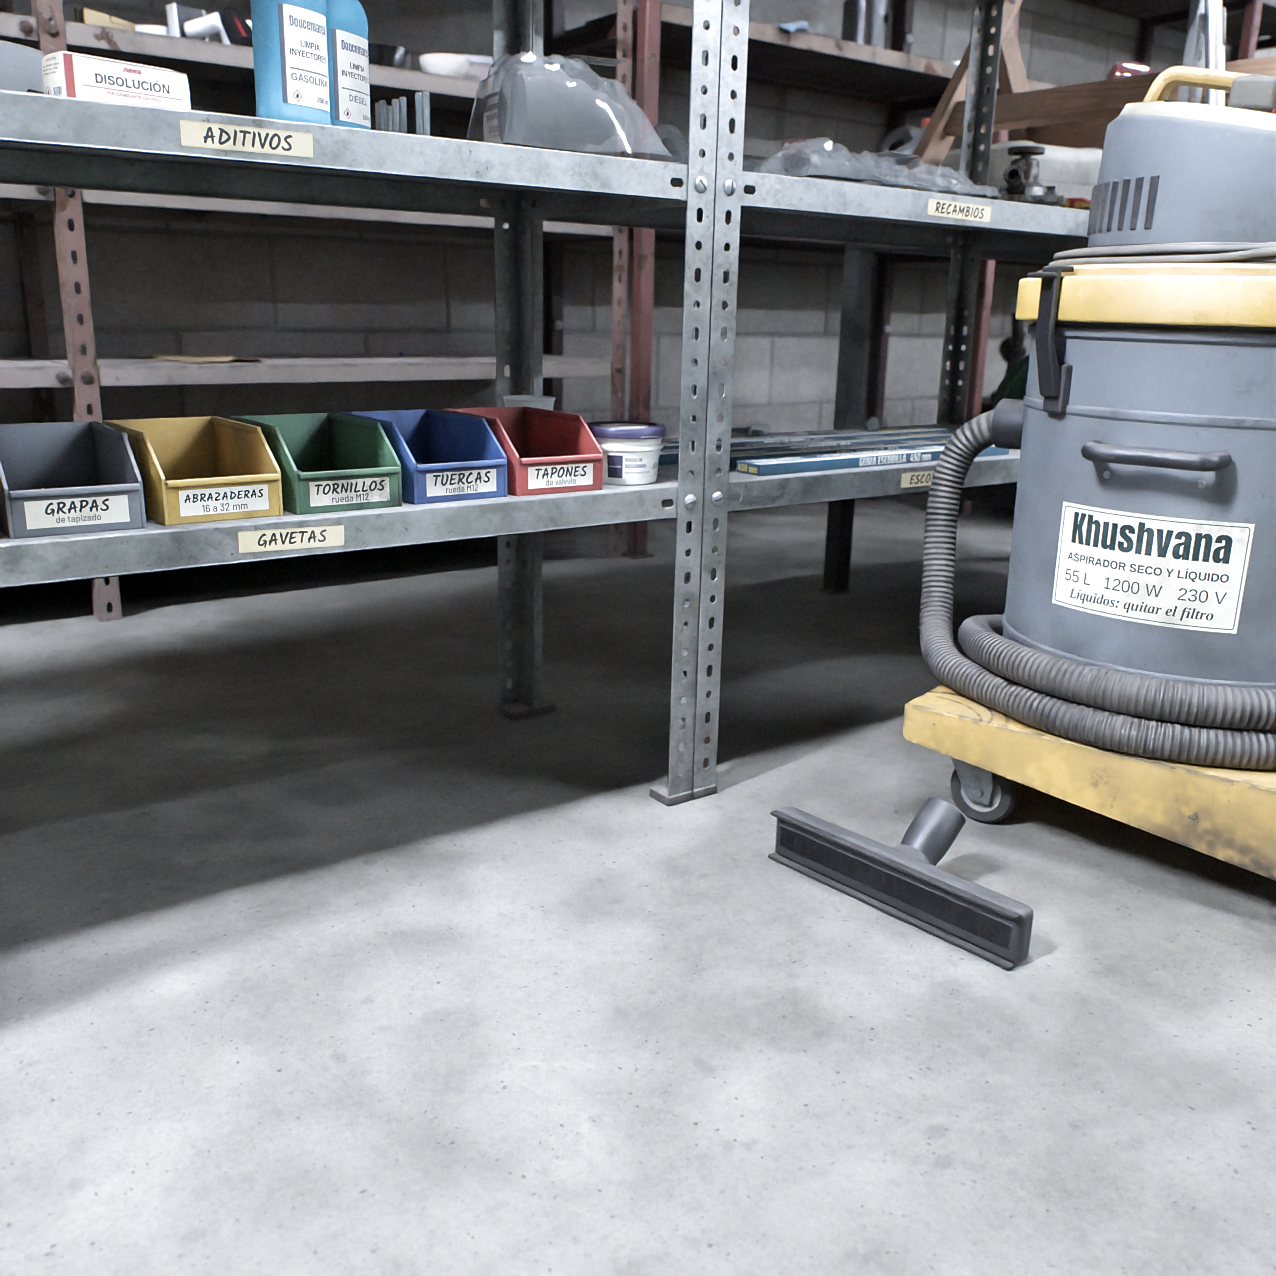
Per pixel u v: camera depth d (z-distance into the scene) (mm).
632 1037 968
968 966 1085
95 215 2336
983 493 2158
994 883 1244
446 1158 825
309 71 1028
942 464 1495
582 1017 993
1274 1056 961
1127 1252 756
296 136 988
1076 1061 949
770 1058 945
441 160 1067
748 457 1488
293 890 1195
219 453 1181
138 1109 867
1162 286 1118
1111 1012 1018
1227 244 1119
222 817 1358
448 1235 757
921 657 2056
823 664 2002
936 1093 907
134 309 2434
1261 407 1121
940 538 1497
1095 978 1070
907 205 1421
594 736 1642
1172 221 1166
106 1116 859
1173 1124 877
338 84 1100
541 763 1541
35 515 955
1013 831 1371
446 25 2678
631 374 2724
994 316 4015
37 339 2343
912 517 3462
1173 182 1161
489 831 1339
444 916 1151
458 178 1081
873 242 1940
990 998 1035
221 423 1161
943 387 2125
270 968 1054
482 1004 1008
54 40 1902
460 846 1300
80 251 1995
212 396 2566
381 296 2736
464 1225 766
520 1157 828
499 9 1476
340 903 1171
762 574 2670
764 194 1291
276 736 1613
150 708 1711
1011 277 4021
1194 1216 787
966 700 1376
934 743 1346
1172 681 1188
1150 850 1330
